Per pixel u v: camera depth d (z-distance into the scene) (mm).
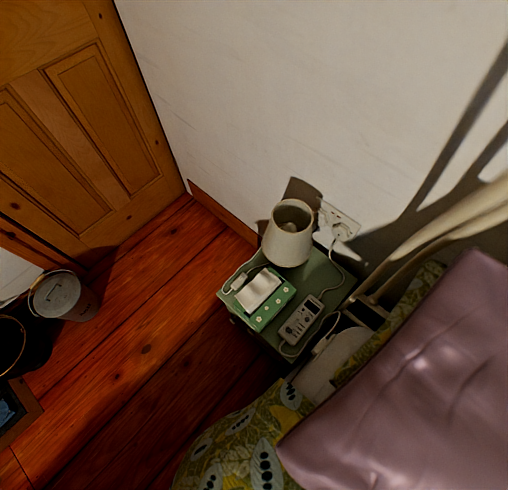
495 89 353
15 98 769
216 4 558
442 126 425
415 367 344
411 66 399
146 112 1089
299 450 396
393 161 526
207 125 915
